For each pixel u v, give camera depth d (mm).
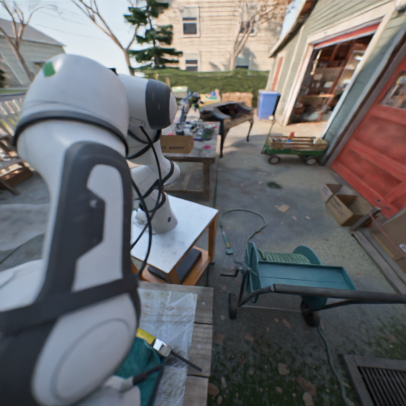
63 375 102
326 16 3197
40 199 2219
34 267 183
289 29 4548
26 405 94
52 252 123
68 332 110
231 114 3409
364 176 2239
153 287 585
